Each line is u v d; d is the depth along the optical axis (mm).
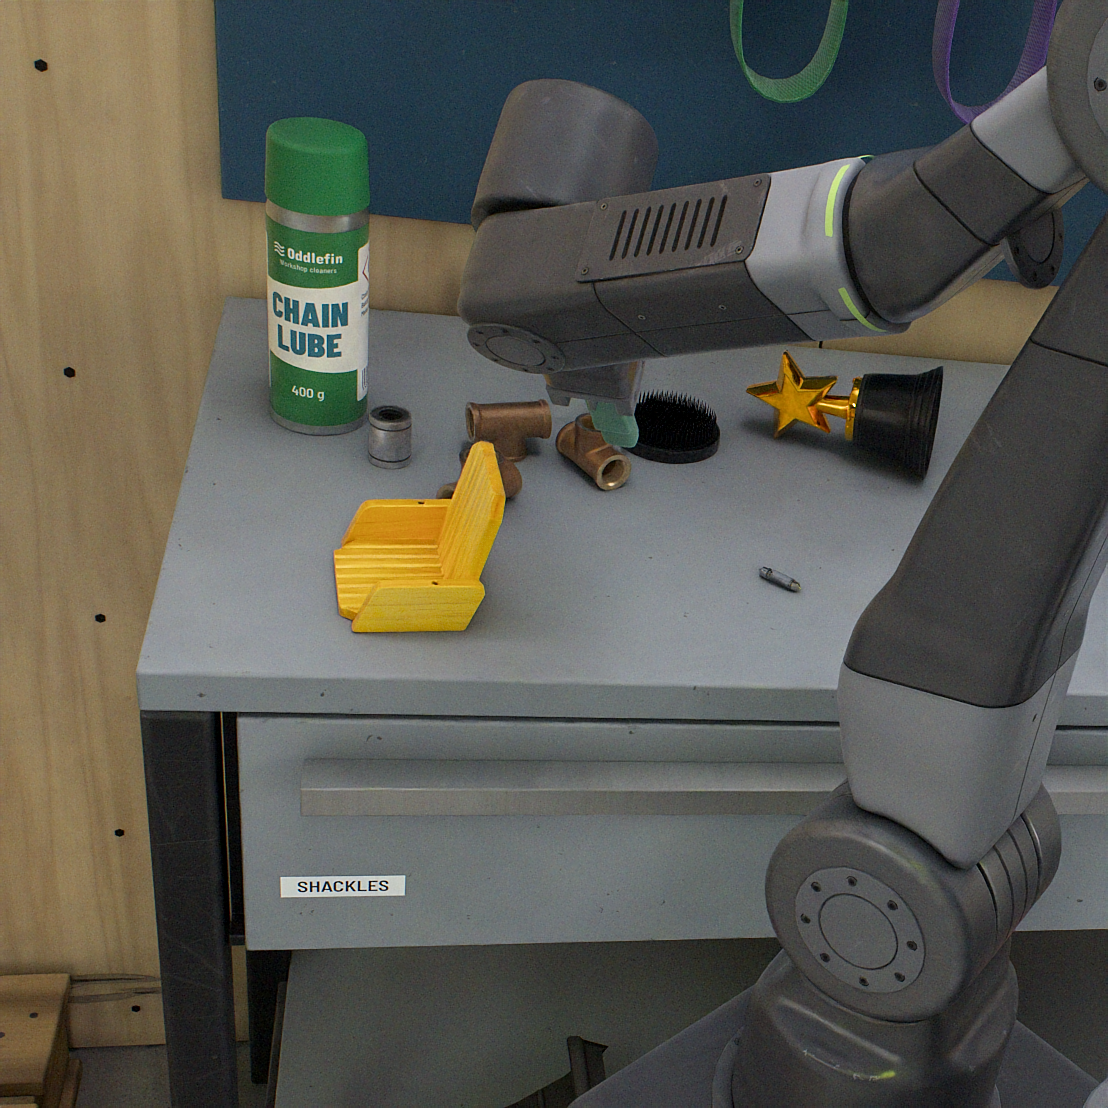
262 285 1406
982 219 678
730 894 1223
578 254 782
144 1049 1857
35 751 1610
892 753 805
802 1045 886
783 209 732
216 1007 1167
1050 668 789
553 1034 1766
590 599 1157
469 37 1320
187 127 1321
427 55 1320
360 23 1295
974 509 735
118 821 1678
